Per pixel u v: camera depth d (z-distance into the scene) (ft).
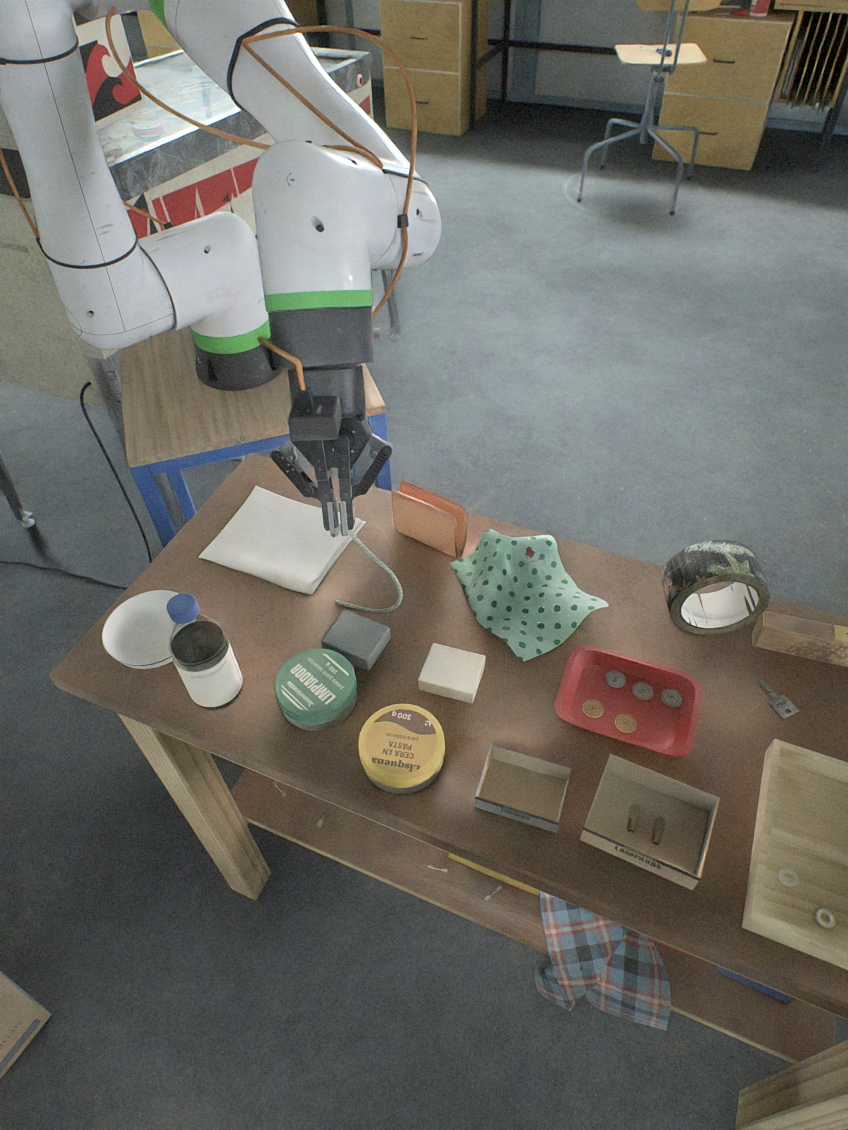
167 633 2.970
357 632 2.883
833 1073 2.979
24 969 4.559
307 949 4.594
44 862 5.002
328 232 2.124
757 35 11.399
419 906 4.748
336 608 3.060
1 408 8.575
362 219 2.201
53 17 2.527
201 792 3.692
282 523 3.382
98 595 6.601
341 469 2.450
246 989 4.453
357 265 2.206
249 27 2.489
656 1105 4.021
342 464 2.444
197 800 3.681
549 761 2.573
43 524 7.240
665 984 3.586
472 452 7.812
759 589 2.712
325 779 2.549
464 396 8.495
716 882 2.285
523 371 8.805
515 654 2.881
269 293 2.225
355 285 2.213
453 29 13.005
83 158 2.895
